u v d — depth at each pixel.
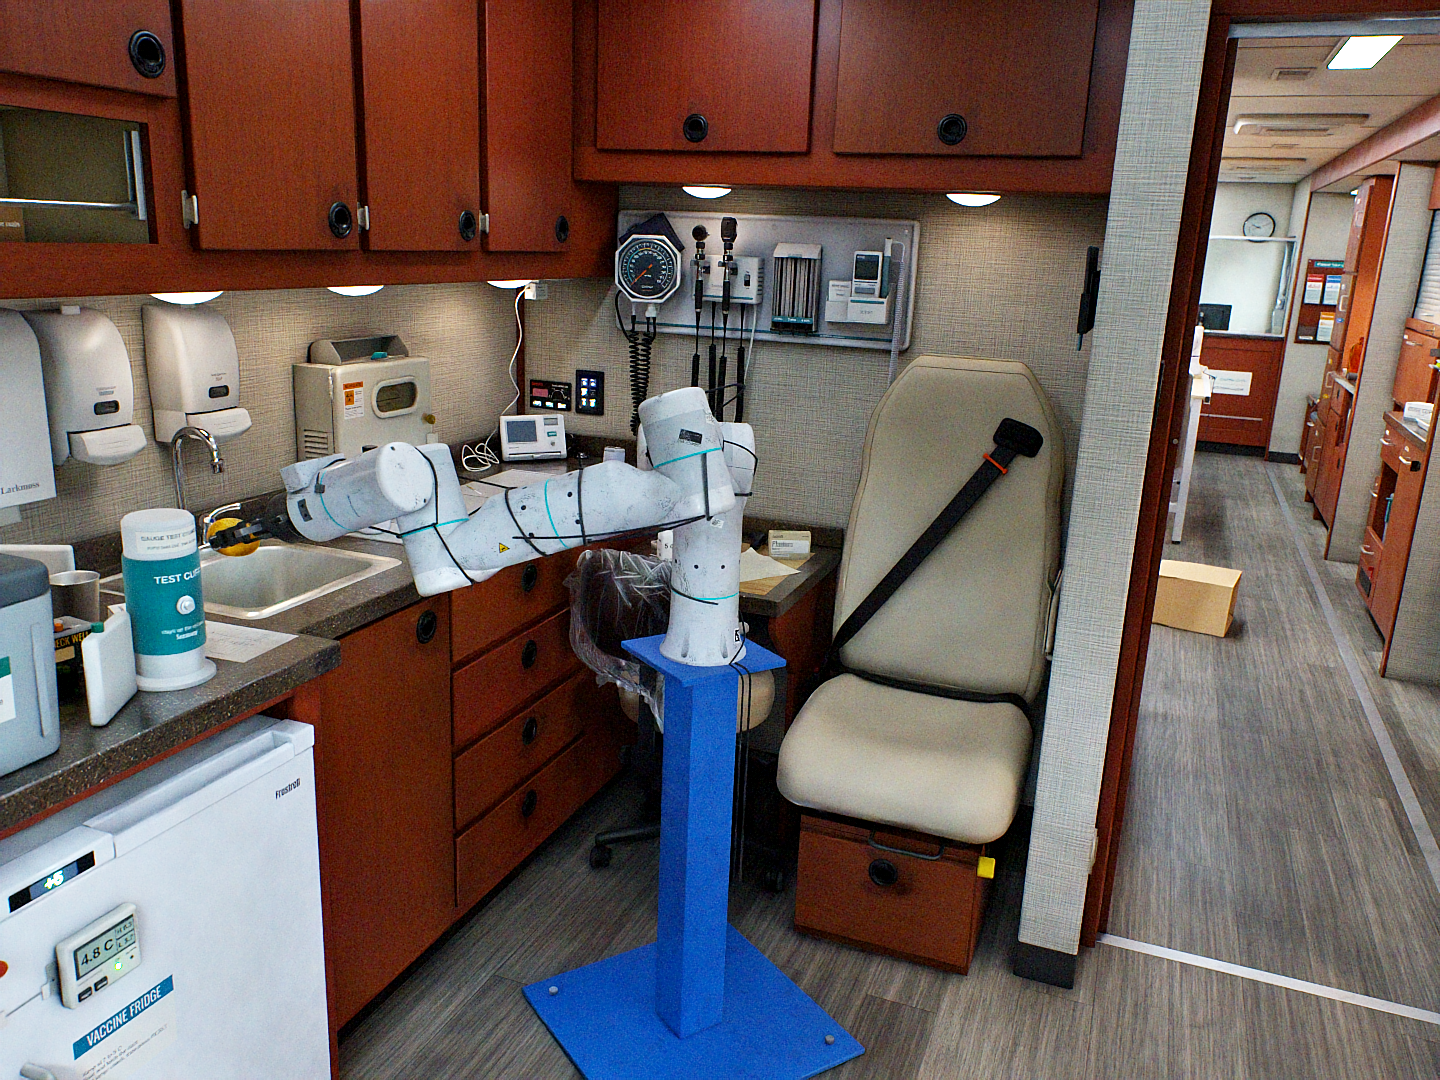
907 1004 2.399
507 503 1.596
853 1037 2.293
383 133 2.153
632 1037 2.248
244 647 1.731
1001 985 2.474
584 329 3.254
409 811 2.190
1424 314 5.267
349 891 2.046
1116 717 2.478
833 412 3.042
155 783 1.524
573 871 2.842
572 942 2.559
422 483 1.567
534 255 2.754
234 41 1.796
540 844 2.904
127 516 1.540
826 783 2.447
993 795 2.362
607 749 3.067
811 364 3.034
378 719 2.058
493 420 3.264
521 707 2.591
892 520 2.839
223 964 1.603
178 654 1.569
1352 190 7.941
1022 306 2.805
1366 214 6.626
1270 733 3.847
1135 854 3.036
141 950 1.460
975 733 2.596
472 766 2.385
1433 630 4.310
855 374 2.997
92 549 2.046
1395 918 2.793
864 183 2.620
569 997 2.357
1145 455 2.167
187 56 1.719
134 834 1.421
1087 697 2.312
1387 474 5.127
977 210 2.792
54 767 1.337
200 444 2.272
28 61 1.488
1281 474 8.481
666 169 2.784
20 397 1.778
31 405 1.797
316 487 1.557
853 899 2.535
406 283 2.310
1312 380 8.746
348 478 1.539
